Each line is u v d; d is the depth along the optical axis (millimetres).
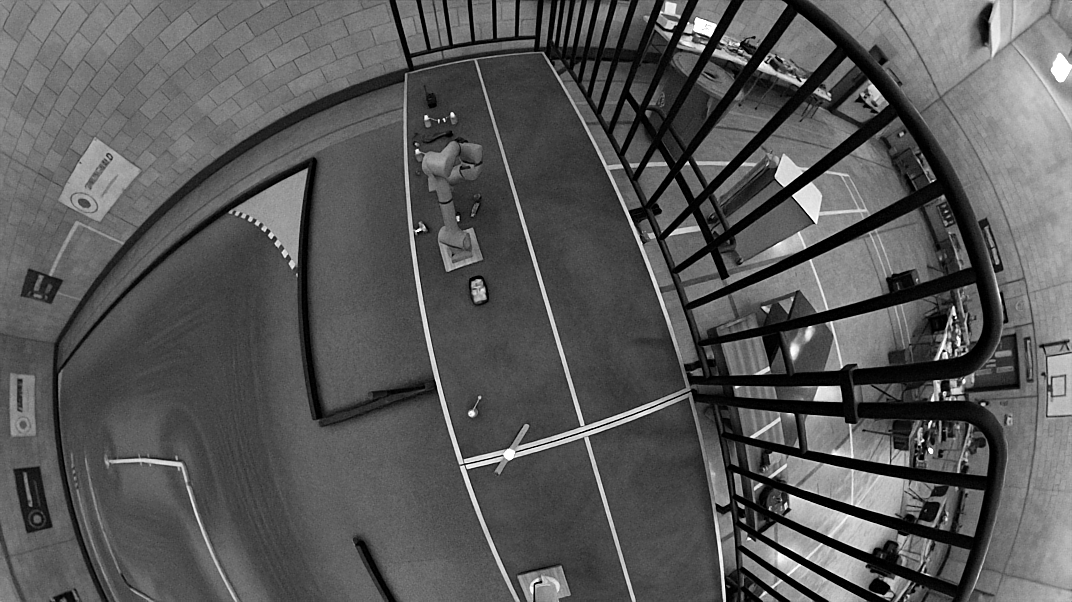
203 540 1000
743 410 928
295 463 1468
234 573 1007
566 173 1238
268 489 1365
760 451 900
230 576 976
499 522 907
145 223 1413
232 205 1745
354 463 1548
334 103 2129
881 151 3987
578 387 1046
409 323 1795
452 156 666
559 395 1033
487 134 1249
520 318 1077
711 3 1769
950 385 1358
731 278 2139
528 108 1316
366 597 1283
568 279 1128
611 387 1058
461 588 1426
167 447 1142
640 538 937
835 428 1980
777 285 2198
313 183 1931
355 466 1545
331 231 1862
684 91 640
